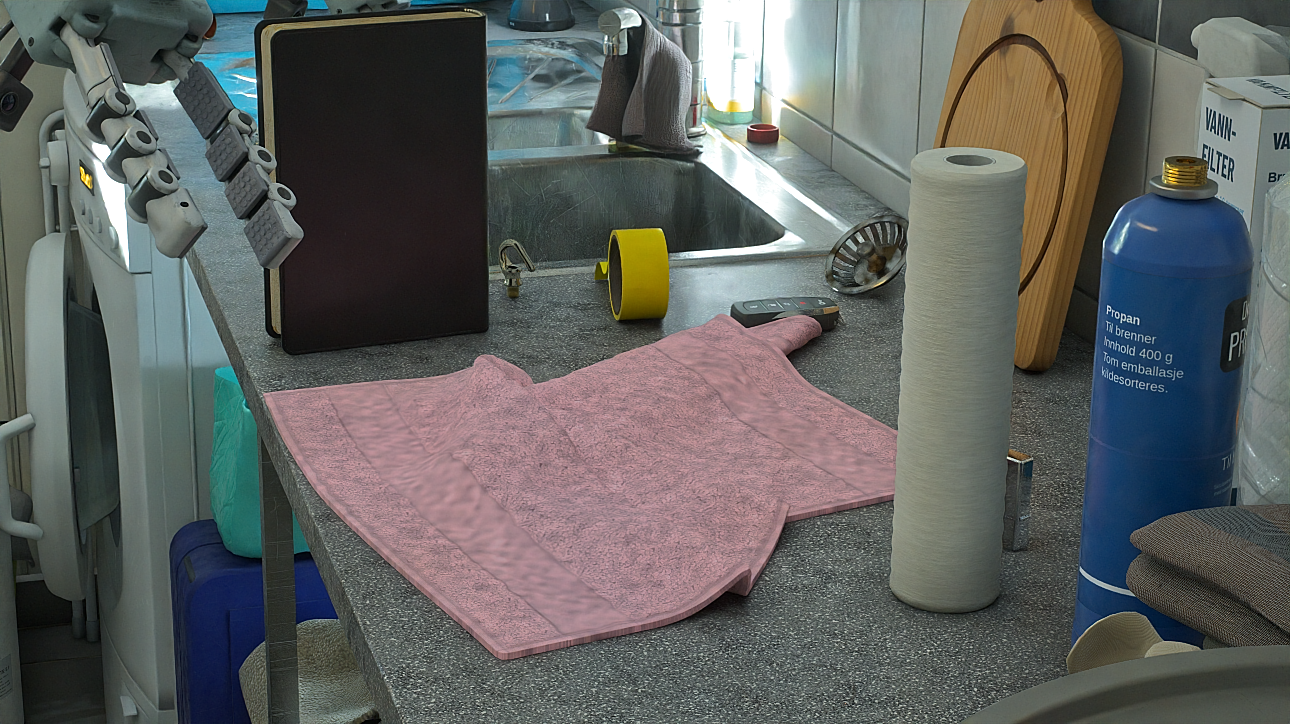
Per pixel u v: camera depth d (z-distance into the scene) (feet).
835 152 7.464
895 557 4.450
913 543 4.390
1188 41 5.340
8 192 10.723
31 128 10.664
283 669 7.156
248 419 8.348
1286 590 3.446
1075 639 4.160
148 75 3.881
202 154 7.559
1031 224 5.687
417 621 4.348
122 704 9.516
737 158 7.569
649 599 4.410
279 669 7.152
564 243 7.631
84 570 9.848
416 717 3.997
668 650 4.248
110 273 8.925
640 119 7.351
